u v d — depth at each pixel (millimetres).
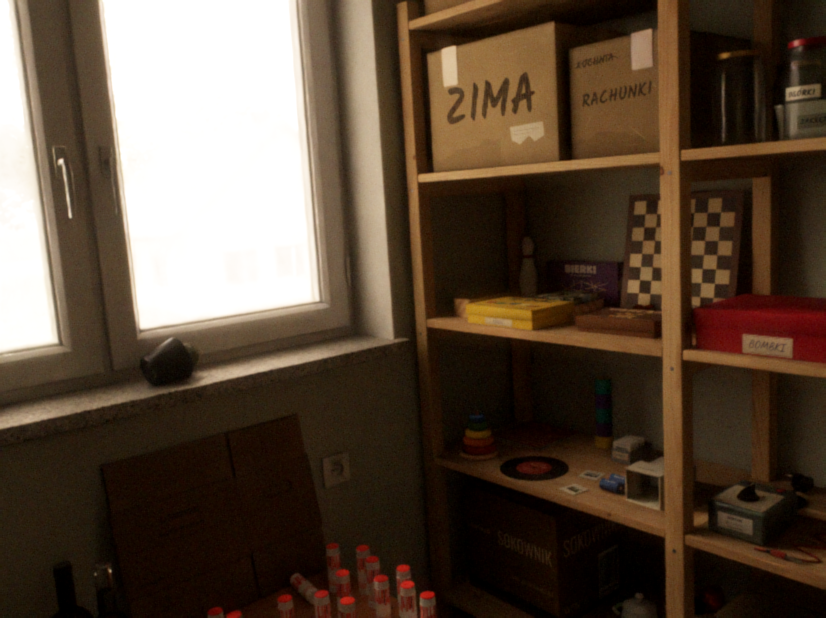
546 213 2254
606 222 2104
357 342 2060
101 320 1729
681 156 1443
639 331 1639
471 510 2160
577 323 1749
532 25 1987
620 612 2019
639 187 2013
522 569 2032
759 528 1477
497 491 2100
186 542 1654
